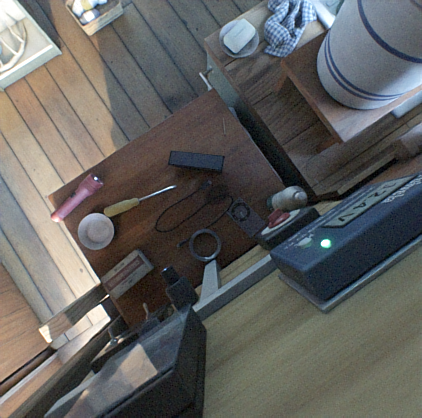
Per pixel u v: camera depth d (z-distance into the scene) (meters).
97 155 1.552
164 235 0.631
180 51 1.607
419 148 0.460
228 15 1.623
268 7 0.680
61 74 1.598
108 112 1.575
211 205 0.636
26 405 0.346
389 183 0.220
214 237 0.630
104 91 1.588
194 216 0.634
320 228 0.230
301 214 0.380
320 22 0.675
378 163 0.541
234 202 0.637
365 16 0.359
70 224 0.635
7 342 1.216
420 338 0.106
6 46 1.445
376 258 0.169
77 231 0.634
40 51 1.516
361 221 0.182
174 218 0.634
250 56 0.669
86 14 1.534
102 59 1.605
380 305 0.139
